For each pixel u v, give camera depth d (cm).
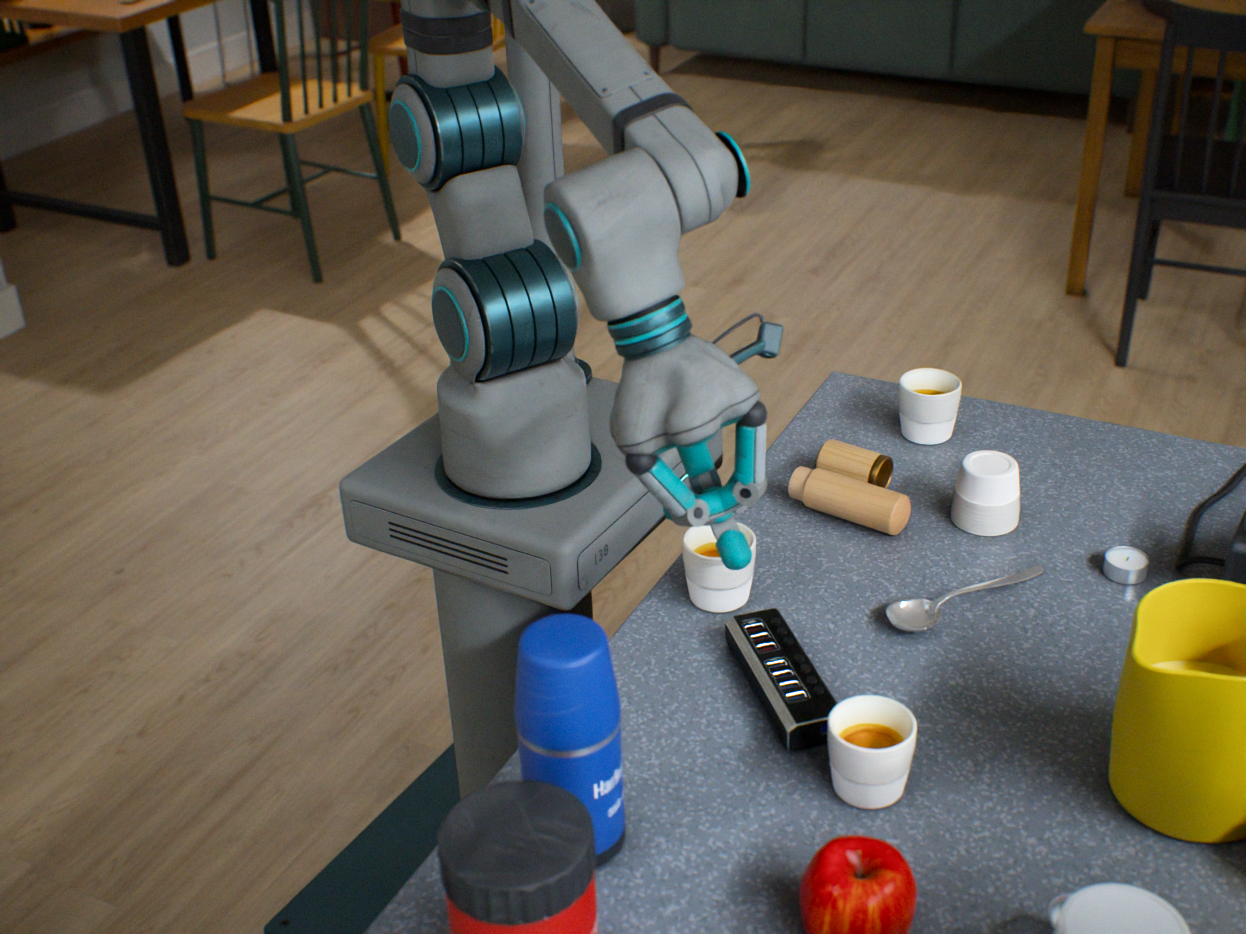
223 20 608.5
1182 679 99.9
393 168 509.8
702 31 574.3
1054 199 476.5
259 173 507.2
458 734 170.6
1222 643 111.1
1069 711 119.6
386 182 443.9
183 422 356.2
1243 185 355.1
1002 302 409.3
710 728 118.4
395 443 161.2
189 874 230.9
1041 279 422.4
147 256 445.2
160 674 273.6
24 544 311.5
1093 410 355.7
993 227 456.6
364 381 373.4
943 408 153.8
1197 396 361.1
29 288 425.9
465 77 138.9
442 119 137.8
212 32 604.2
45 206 449.5
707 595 130.4
